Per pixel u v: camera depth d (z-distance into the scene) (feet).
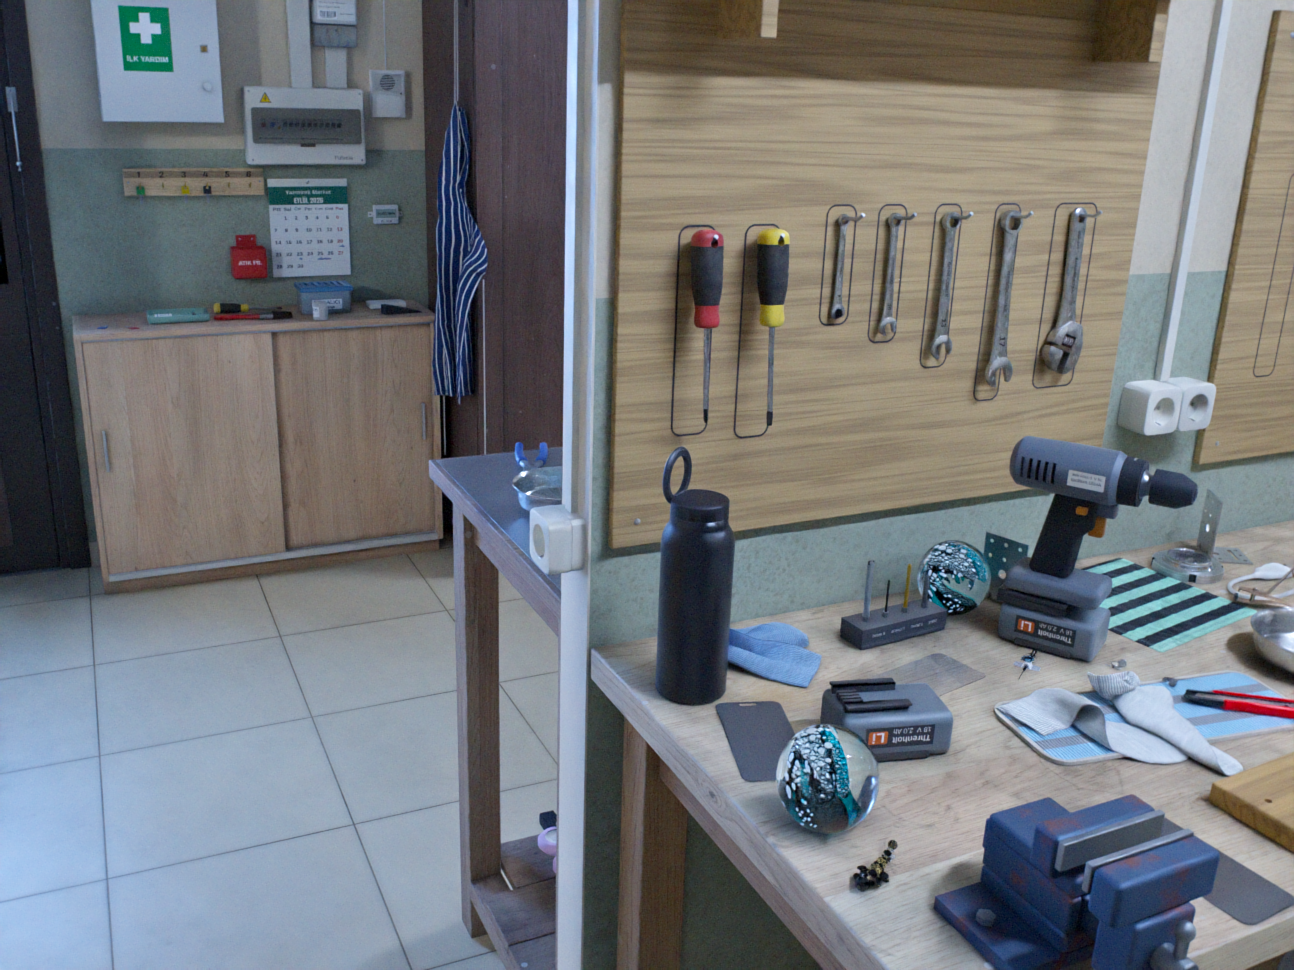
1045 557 4.471
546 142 11.100
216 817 8.120
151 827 7.982
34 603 11.265
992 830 3.025
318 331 11.564
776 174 4.134
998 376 4.860
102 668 10.088
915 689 3.860
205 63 10.799
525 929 6.433
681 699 4.019
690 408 4.269
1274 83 5.046
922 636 4.605
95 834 7.883
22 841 7.777
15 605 11.207
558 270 11.536
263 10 11.308
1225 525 5.865
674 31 3.817
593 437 4.182
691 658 3.964
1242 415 5.605
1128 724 3.967
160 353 10.926
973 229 4.578
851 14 4.073
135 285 11.551
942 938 2.946
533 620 11.299
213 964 6.767
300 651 10.523
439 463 6.271
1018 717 3.959
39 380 11.443
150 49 10.570
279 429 11.687
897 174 4.351
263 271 11.783
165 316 11.102
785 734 3.860
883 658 4.414
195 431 11.274
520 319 11.519
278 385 11.554
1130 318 5.149
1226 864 3.261
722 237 3.989
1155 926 2.642
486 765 6.727
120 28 10.418
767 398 4.260
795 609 4.820
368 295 12.571
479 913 6.793
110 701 9.563
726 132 4.003
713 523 3.850
